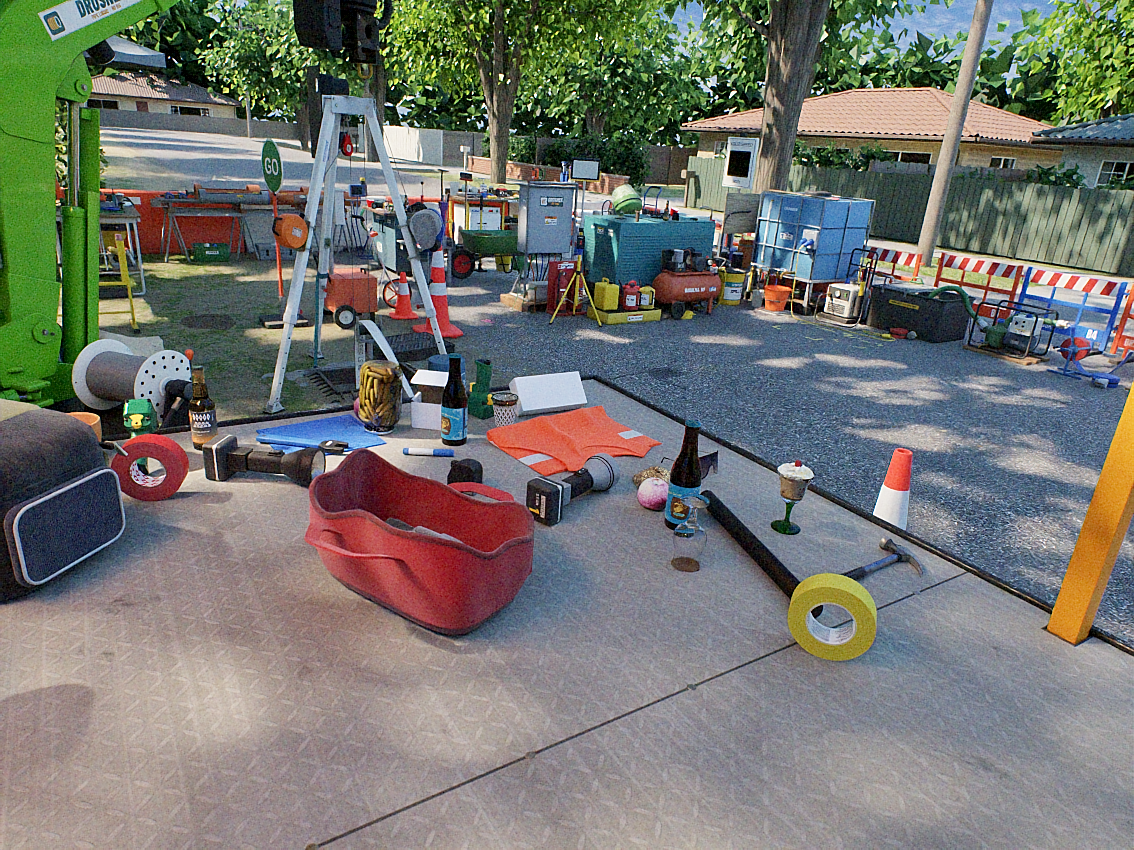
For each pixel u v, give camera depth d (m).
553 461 2.006
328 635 1.274
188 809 0.942
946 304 7.881
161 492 1.668
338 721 1.093
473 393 2.278
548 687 1.188
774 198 9.143
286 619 1.307
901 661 1.311
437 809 0.964
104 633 1.244
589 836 0.941
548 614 1.369
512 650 1.267
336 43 4.503
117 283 6.371
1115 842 0.991
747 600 1.455
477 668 1.219
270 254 10.058
